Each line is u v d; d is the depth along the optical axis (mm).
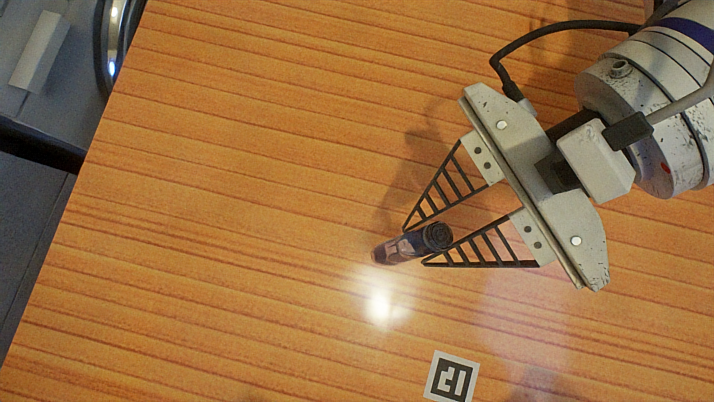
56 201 902
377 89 501
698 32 211
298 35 513
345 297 457
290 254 465
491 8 521
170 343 447
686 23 218
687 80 206
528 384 443
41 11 587
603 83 232
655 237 472
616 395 441
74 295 455
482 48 511
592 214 249
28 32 576
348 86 501
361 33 514
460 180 482
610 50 245
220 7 518
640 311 457
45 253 912
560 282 462
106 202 474
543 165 247
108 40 704
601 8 522
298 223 471
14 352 444
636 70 222
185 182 479
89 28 686
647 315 456
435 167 484
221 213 473
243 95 498
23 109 608
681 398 441
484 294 459
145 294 456
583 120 249
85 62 699
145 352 445
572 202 252
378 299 457
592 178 190
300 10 519
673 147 212
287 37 512
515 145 260
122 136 488
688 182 225
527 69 507
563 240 254
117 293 456
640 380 444
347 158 485
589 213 249
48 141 805
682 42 213
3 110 574
